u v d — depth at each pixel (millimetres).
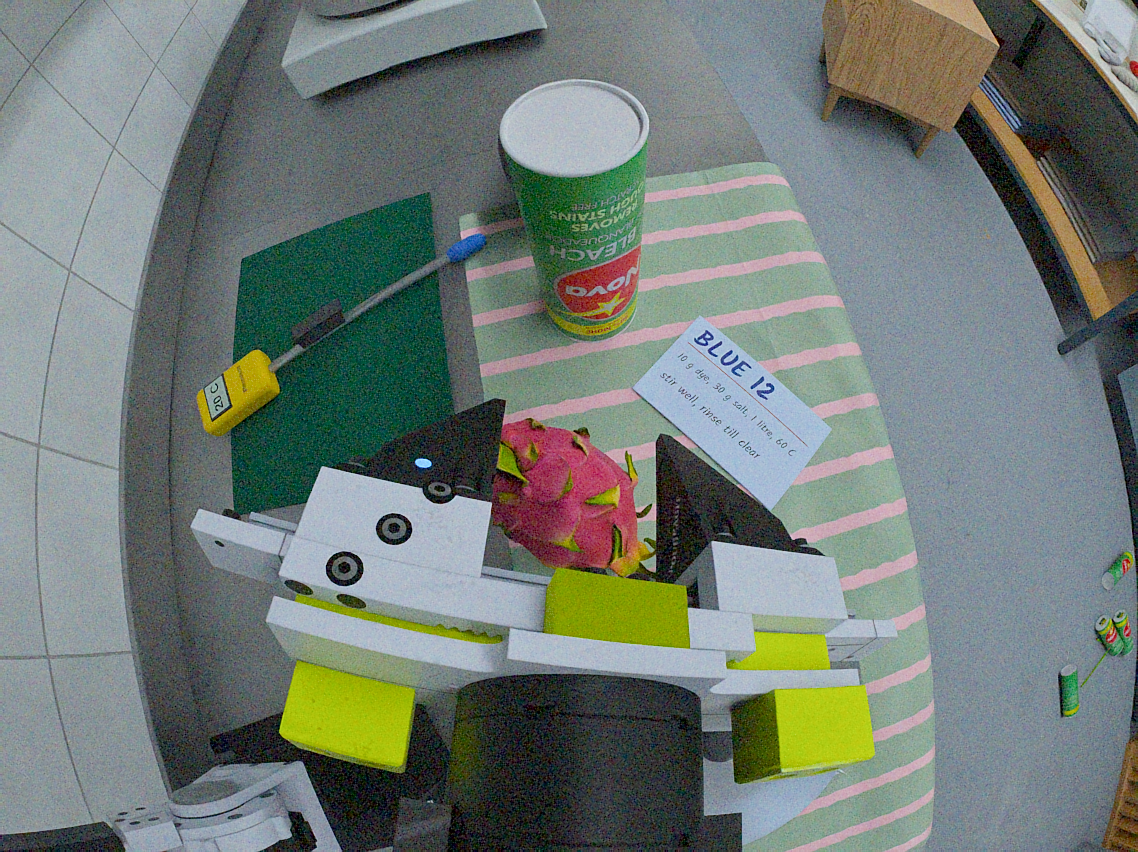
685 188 394
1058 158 1001
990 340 1209
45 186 236
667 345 363
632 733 85
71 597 244
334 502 112
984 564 1067
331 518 109
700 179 395
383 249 407
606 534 277
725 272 372
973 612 1041
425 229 407
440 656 95
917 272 1287
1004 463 1121
